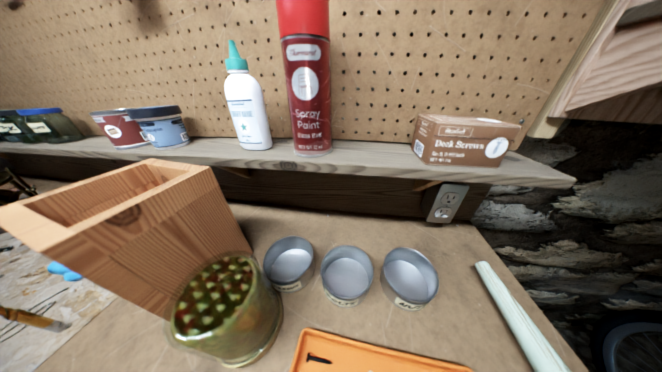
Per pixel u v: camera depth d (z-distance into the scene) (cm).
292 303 21.9
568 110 21.5
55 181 51.5
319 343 17.8
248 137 23.9
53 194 13.4
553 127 24.4
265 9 20.5
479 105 23.3
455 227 34.5
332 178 34.9
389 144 28.4
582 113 21.7
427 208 31.9
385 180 33.4
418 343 17.9
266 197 41.0
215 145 28.5
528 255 47.9
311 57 16.5
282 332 18.9
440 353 17.0
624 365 62.1
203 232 18.8
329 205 39.3
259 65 24.5
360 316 20.5
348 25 20.5
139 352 16.3
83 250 9.7
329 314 20.8
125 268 12.0
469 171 19.3
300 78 17.5
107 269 10.9
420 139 22.3
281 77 25.1
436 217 31.0
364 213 39.2
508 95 22.2
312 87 18.2
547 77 20.0
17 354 15.2
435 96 23.6
